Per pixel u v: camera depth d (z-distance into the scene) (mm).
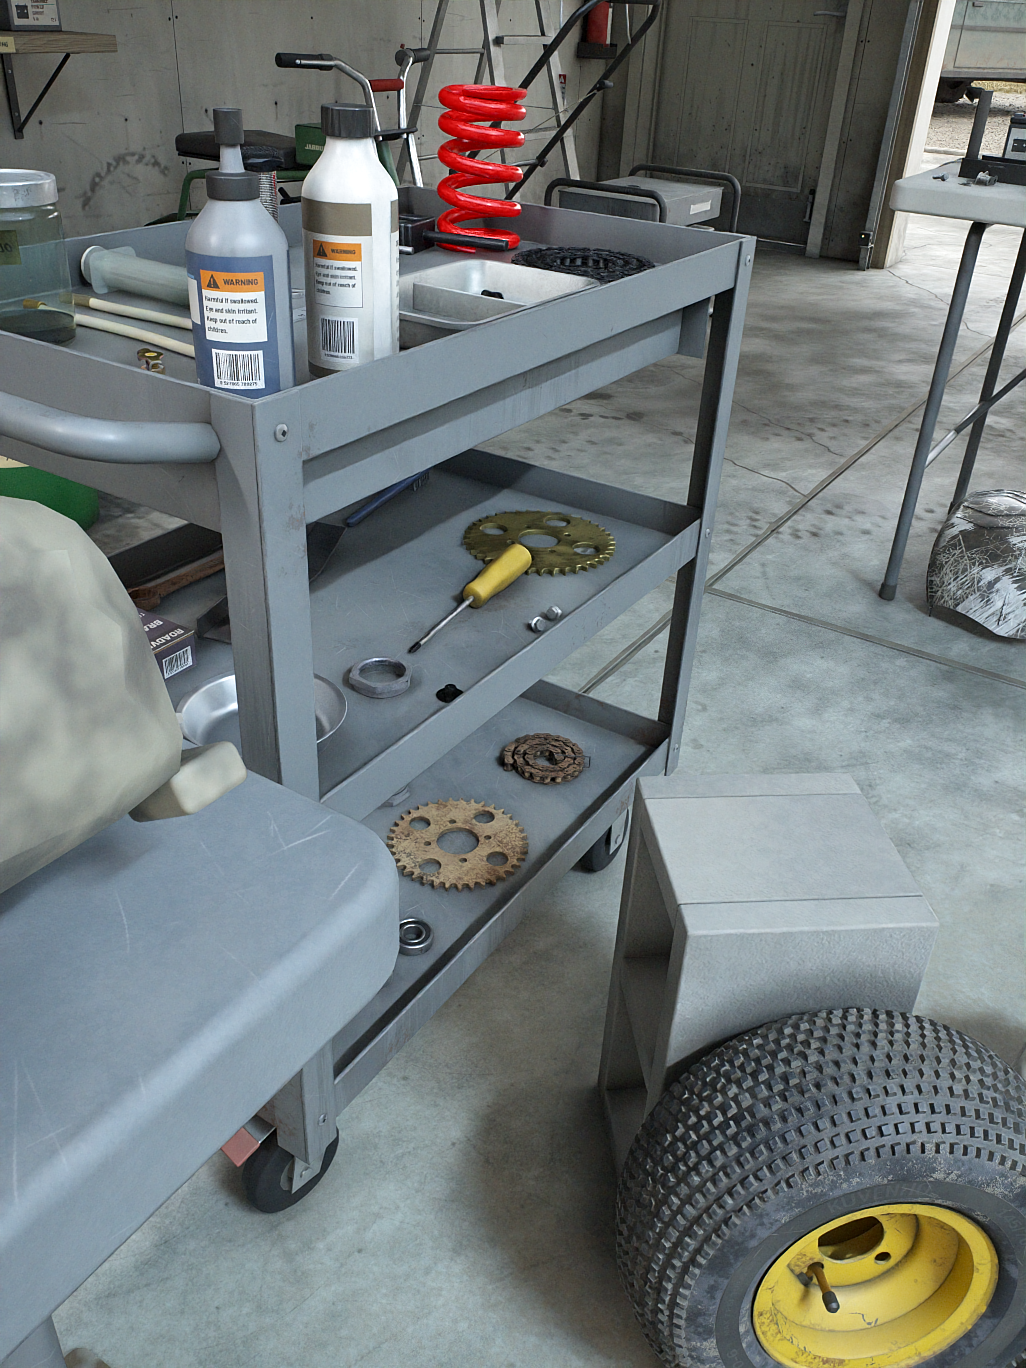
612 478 2698
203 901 336
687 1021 872
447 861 1232
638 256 1140
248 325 667
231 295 657
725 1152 781
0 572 208
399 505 1344
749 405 3239
